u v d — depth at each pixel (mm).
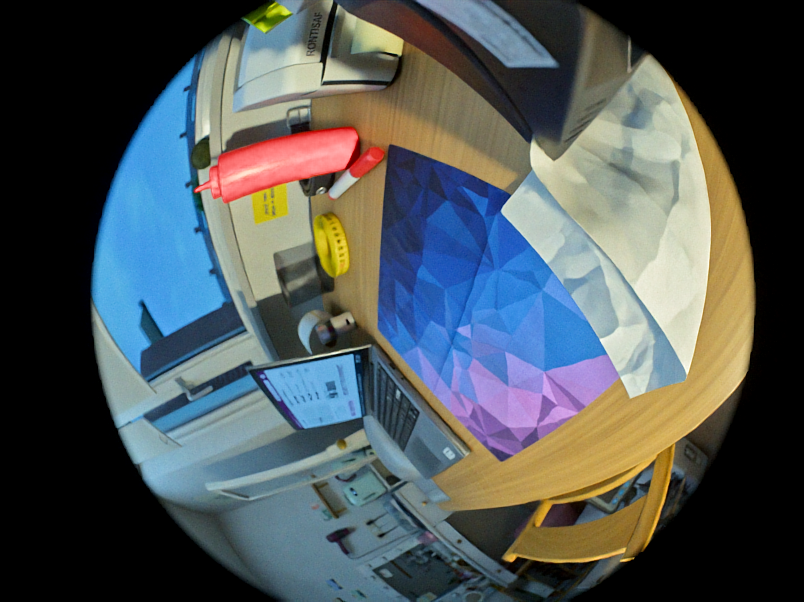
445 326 250
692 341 55
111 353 211
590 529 189
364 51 118
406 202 226
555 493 201
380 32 106
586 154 61
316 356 370
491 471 290
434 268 231
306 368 379
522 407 204
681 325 54
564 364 157
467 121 144
